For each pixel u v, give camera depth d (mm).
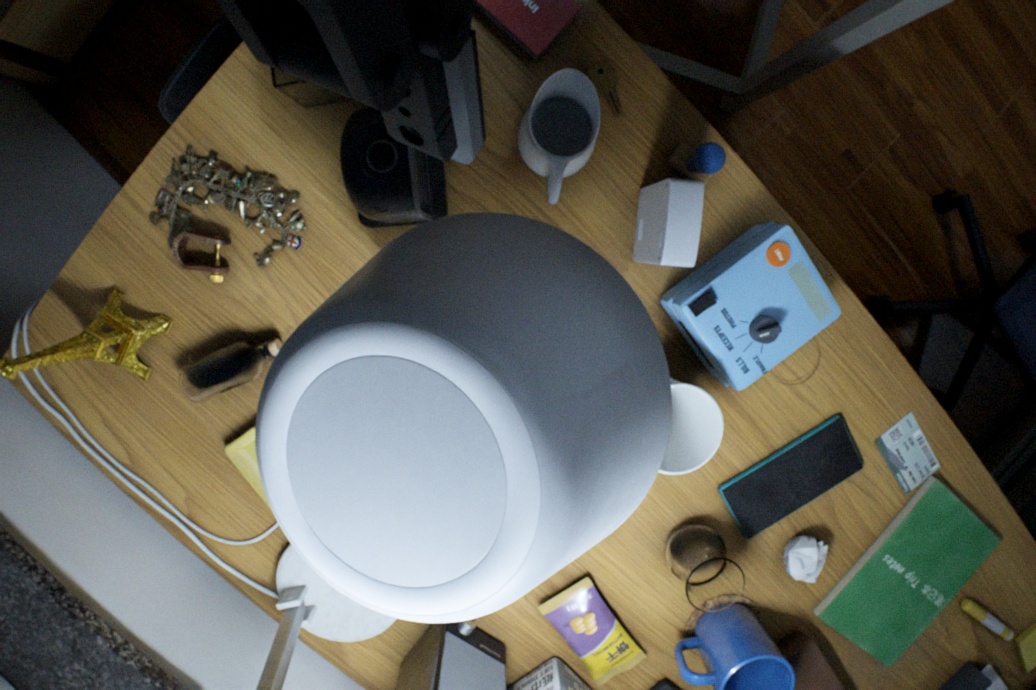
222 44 980
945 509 606
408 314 193
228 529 579
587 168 533
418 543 206
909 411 594
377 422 202
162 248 525
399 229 534
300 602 546
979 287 1355
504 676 561
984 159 1296
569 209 539
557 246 261
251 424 561
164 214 520
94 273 526
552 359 202
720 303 491
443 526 202
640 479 262
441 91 113
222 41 973
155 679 426
